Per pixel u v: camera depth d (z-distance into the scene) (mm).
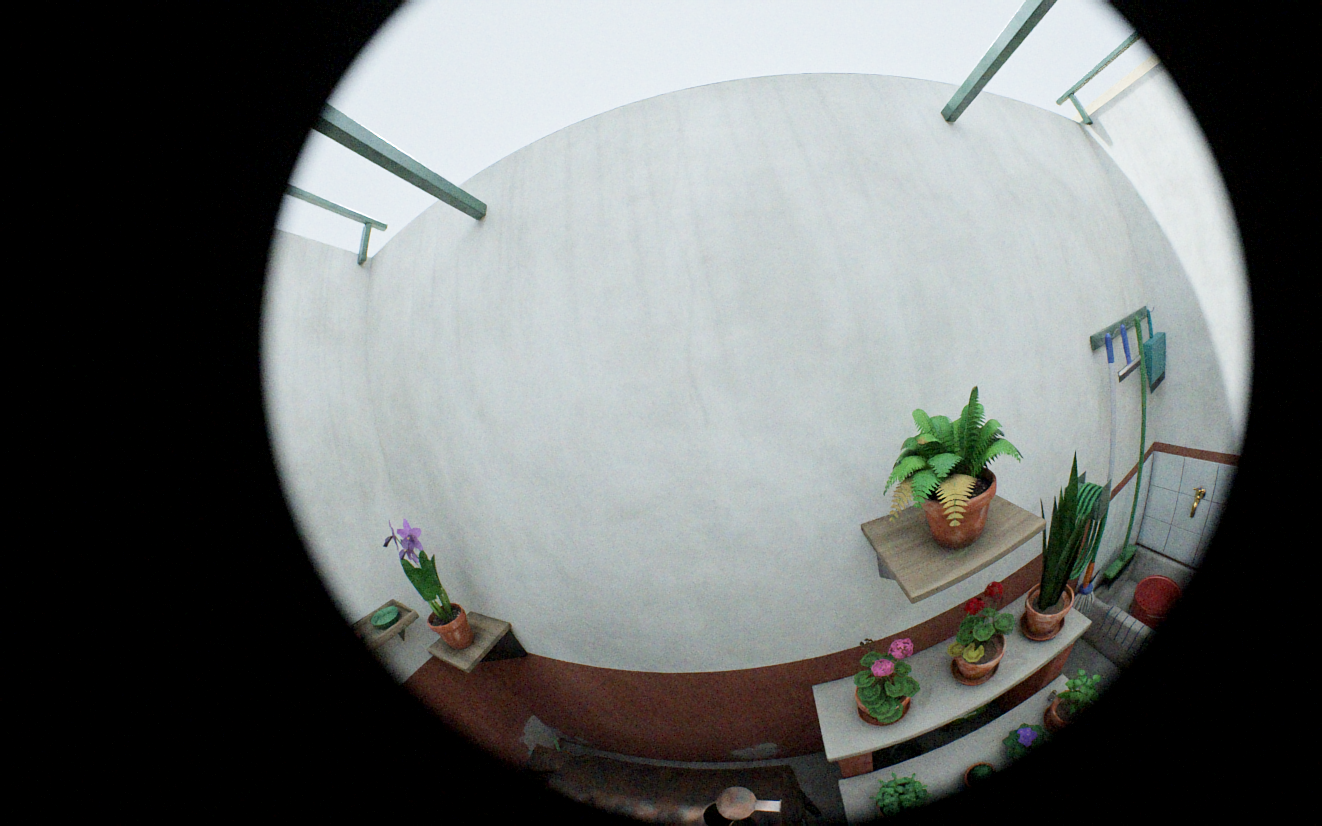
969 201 650
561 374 606
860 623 589
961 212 647
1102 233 671
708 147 639
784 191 637
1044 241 654
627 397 608
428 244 611
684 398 611
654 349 614
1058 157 680
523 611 562
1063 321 643
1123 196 650
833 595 593
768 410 613
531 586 571
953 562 374
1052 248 654
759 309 623
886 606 593
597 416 604
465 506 577
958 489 357
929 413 620
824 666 578
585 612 572
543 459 595
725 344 618
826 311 625
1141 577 476
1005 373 629
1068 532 423
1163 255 527
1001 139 670
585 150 634
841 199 639
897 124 657
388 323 594
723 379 614
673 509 598
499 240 618
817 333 623
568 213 624
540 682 534
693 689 562
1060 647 311
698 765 499
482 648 392
